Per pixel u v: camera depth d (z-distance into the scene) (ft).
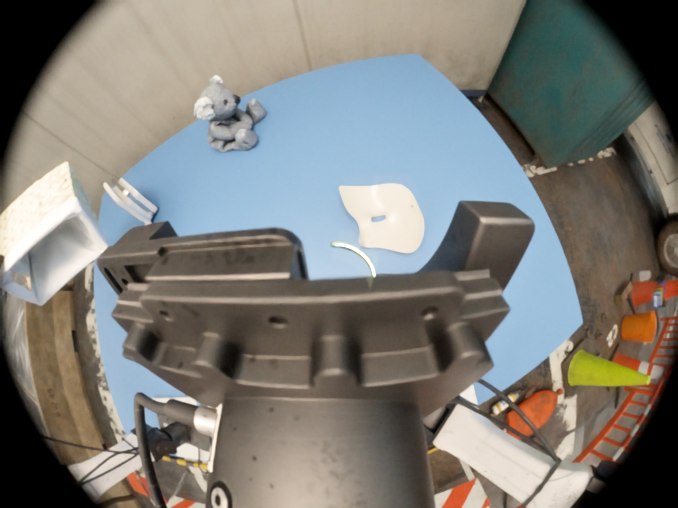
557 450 2.262
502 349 1.167
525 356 1.124
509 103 4.021
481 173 1.484
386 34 2.608
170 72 2.012
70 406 2.551
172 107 2.632
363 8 2.046
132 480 2.613
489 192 1.440
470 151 1.540
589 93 1.616
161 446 0.768
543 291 1.216
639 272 2.894
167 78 2.075
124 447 0.536
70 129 1.431
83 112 1.426
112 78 1.393
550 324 1.146
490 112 4.728
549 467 0.228
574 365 2.730
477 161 1.513
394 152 1.584
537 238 1.315
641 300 2.334
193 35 1.649
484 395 1.102
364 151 1.607
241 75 2.735
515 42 2.554
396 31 2.553
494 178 1.465
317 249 1.451
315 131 1.704
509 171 1.470
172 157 1.869
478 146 1.548
